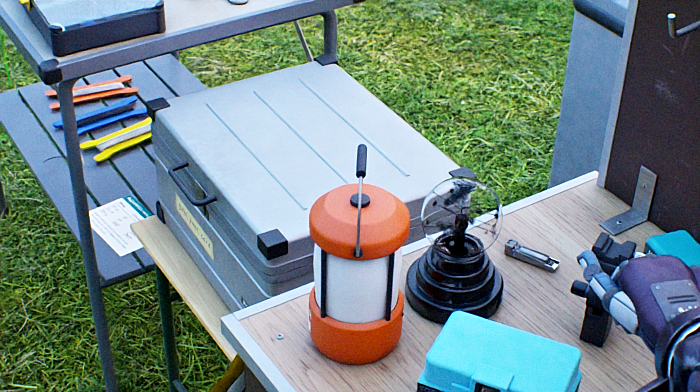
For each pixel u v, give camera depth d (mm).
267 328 968
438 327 974
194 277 1470
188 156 1376
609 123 1126
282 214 1262
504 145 2595
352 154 1374
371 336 907
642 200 1115
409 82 2871
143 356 1949
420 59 2984
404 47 3043
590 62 1905
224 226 1318
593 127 1951
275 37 3071
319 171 1340
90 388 1875
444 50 3024
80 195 1591
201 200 1310
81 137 2048
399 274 901
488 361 811
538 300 1008
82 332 2010
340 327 903
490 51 3030
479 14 3221
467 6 3246
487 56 3012
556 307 1000
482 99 2805
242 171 1336
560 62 2985
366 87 2837
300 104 1477
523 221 1114
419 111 2730
